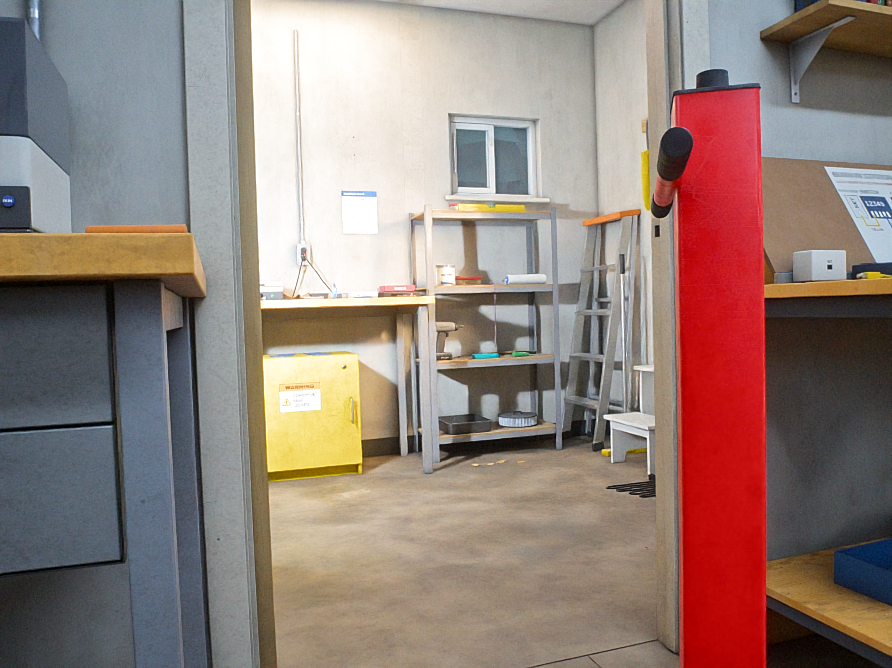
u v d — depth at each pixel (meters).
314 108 3.854
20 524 0.587
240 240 1.367
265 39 3.760
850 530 1.728
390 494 3.149
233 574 1.242
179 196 1.210
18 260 0.543
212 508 1.228
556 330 3.985
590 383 4.368
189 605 1.164
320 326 3.896
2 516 0.582
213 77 1.210
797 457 1.665
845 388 1.709
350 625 1.829
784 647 1.625
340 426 3.503
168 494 0.621
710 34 1.555
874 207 1.588
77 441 0.600
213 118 1.212
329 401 3.483
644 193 3.826
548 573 2.150
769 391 1.632
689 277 0.570
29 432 0.588
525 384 4.305
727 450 0.567
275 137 3.791
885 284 1.133
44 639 1.157
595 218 4.197
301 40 3.821
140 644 0.616
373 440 4.005
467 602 1.954
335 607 1.945
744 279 0.558
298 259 3.801
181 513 1.156
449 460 3.829
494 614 1.871
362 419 3.985
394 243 4.019
